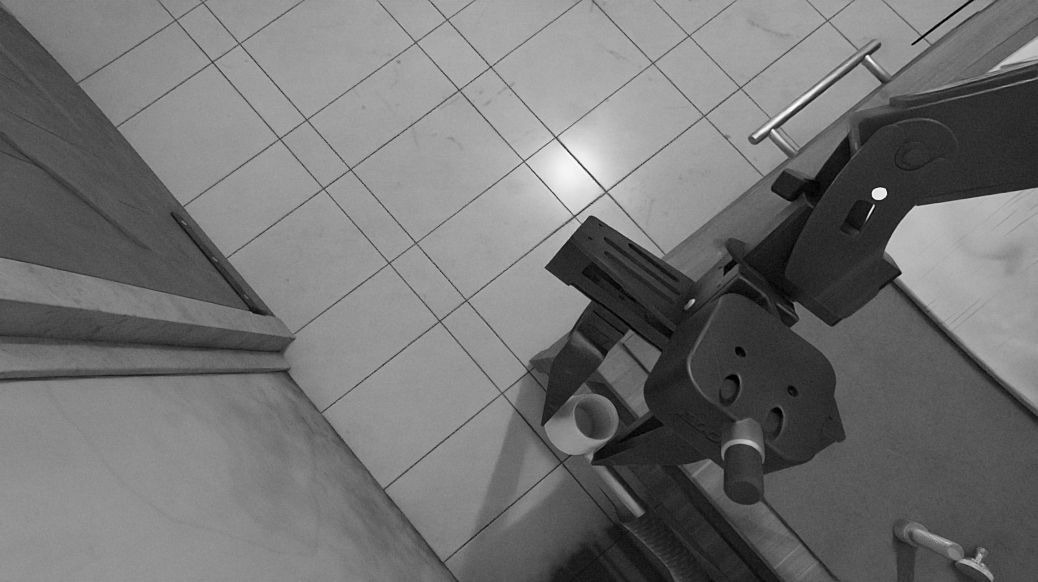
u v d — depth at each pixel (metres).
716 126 1.410
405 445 1.292
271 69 1.414
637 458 0.308
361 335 1.325
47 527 0.494
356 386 1.310
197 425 0.809
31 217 0.712
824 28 1.451
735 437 0.166
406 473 1.284
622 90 1.420
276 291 1.337
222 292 1.119
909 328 0.495
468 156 1.391
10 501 0.486
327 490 1.019
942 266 0.494
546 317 1.337
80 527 0.518
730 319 0.191
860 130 0.215
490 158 1.391
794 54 1.440
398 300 1.338
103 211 0.924
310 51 1.422
